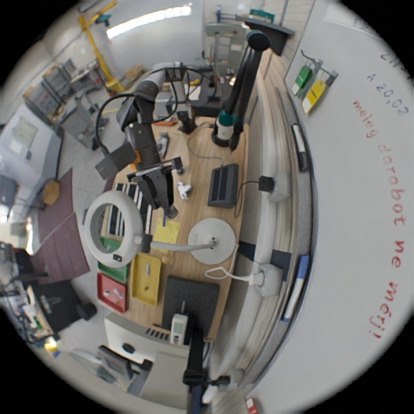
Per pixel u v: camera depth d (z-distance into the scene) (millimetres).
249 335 280
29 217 1276
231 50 868
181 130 679
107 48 1333
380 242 55
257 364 116
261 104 573
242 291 514
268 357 122
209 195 554
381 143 56
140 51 1842
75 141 1809
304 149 235
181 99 457
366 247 76
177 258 517
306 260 174
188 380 104
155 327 409
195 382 103
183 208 574
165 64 239
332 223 154
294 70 245
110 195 214
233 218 565
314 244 184
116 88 2015
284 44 257
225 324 564
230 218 565
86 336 732
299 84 206
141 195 585
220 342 499
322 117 179
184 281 449
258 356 123
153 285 475
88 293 1077
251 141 930
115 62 1972
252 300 322
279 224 367
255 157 771
